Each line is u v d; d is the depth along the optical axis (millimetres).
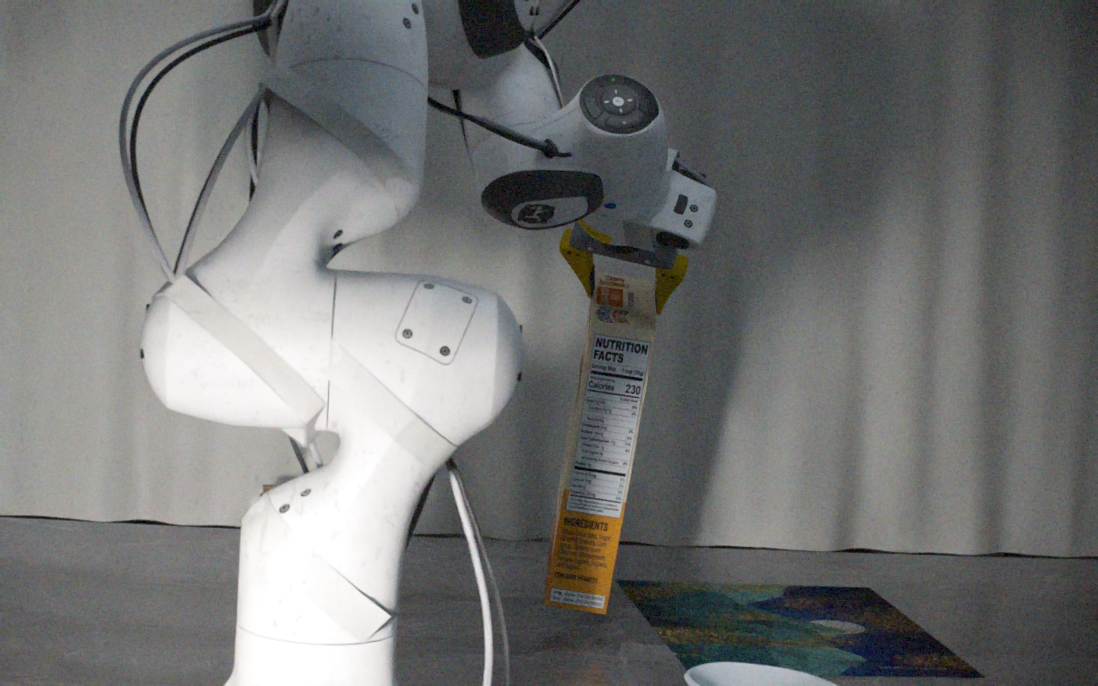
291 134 1532
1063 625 2433
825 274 2761
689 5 2705
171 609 2242
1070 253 2809
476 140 2062
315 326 1473
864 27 2748
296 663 1492
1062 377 2825
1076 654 2293
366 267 2692
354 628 1498
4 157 2626
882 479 2817
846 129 2755
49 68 2617
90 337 2649
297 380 1472
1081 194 2805
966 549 2828
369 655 1508
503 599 2401
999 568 2747
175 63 1558
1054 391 2825
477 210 2711
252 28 1606
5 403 2654
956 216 2785
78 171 2626
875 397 2809
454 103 2095
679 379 2746
